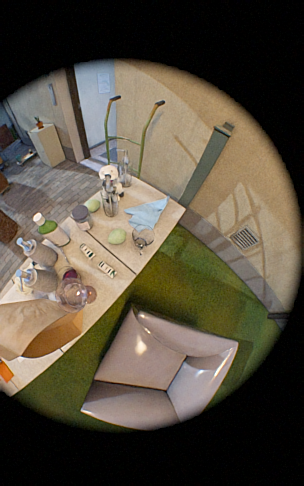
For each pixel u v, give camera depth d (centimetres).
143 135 62.8
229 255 112.9
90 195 167.2
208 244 130.9
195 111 44.9
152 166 112.5
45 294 42.3
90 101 132.8
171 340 45.3
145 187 61.7
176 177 103.0
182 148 76.0
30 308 24.4
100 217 54.8
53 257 43.4
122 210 56.0
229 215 85.9
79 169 194.2
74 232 52.3
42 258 38.0
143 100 58.3
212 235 117.1
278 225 47.9
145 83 43.8
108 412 28.6
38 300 35.9
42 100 98.0
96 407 30.5
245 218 73.5
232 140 43.2
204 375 36.1
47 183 185.0
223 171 65.0
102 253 48.5
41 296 41.9
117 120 88.5
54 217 155.0
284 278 56.5
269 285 78.5
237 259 105.6
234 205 75.8
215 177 73.9
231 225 90.3
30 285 29.8
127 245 49.5
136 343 61.9
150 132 81.9
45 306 29.5
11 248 139.4
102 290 43.2
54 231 38.7
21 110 140.6
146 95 53.1
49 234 38.7
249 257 90.4
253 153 37.6
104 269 43.7
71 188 175.1
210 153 29.9
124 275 45.1
